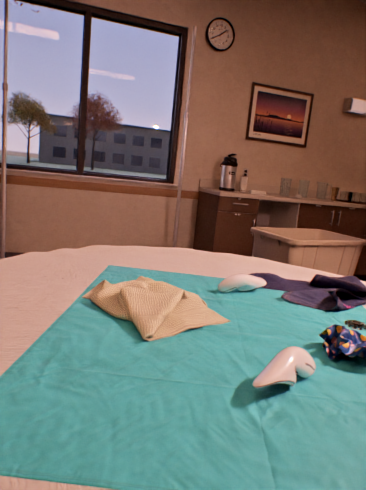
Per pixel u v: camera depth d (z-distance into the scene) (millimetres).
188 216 4465
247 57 4308
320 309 1101
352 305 1125
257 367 725
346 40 4640
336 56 4641
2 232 3650
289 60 4467
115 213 4200
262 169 4636
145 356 721
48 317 851
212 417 562
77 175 3974
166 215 4381
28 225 3951
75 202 4048
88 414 540
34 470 434
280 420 572
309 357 698
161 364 698
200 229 4345
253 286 1177
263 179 4666
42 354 689
